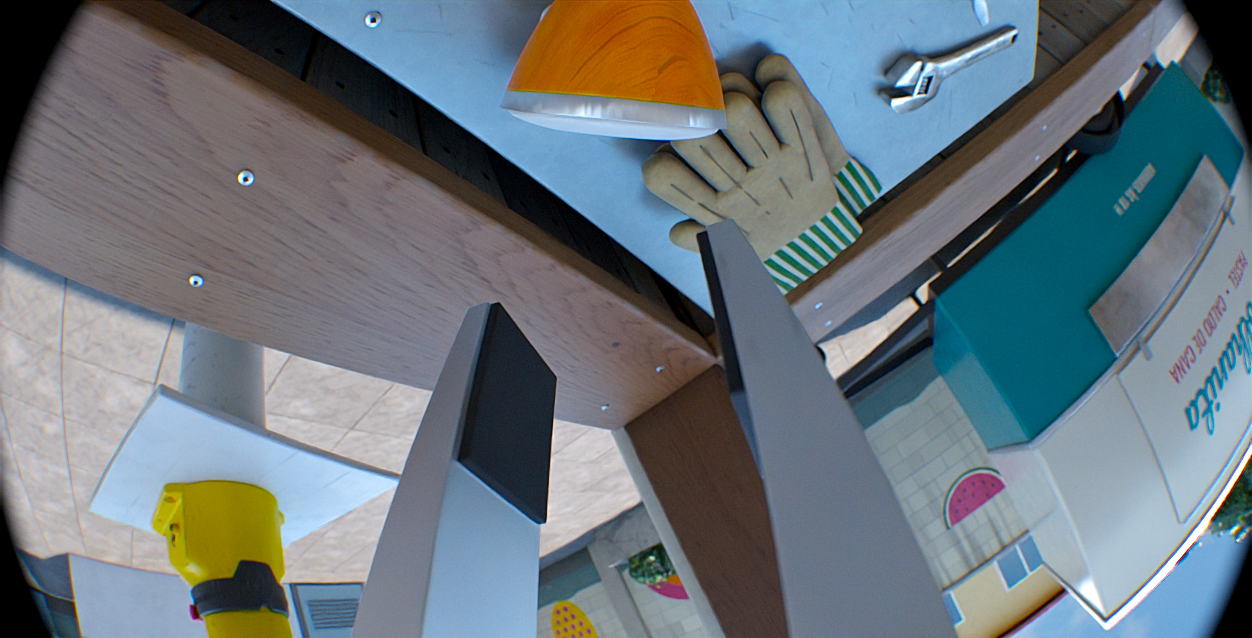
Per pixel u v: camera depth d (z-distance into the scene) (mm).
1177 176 1409
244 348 511
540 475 83
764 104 274
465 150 365
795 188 345
